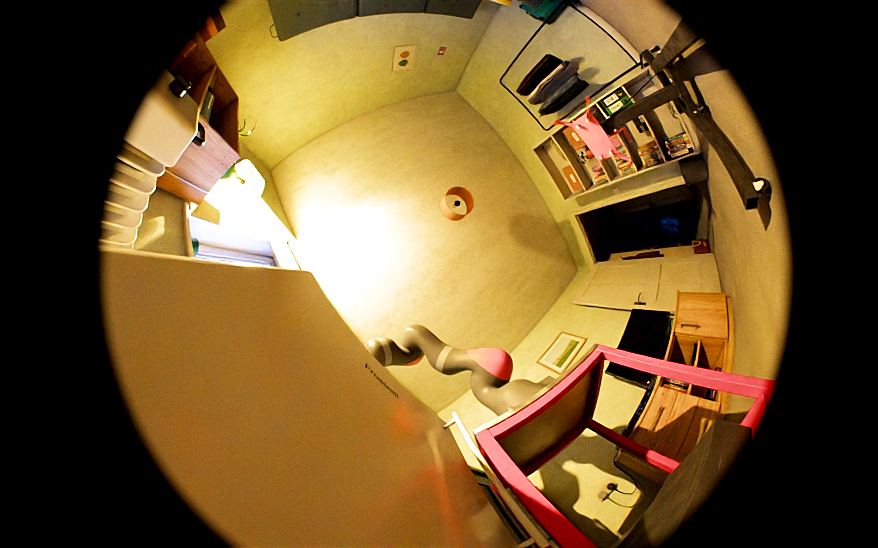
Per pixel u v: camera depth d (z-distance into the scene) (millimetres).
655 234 3139
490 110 2030
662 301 884
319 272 1613
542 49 743
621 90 463
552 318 2238
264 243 894
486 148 2217
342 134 1653
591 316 1720
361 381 204
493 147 2254
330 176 1638
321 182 1607
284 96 686
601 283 1851
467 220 2088
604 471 349
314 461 53
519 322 2270
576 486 384
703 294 346
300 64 487
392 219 1847
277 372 87
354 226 1730
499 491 121
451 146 2063
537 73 884
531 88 1211
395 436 160
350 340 268
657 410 289
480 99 1976
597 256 2848
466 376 2041
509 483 132
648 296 1074
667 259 1051
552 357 1671
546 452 332
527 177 2407
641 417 343
